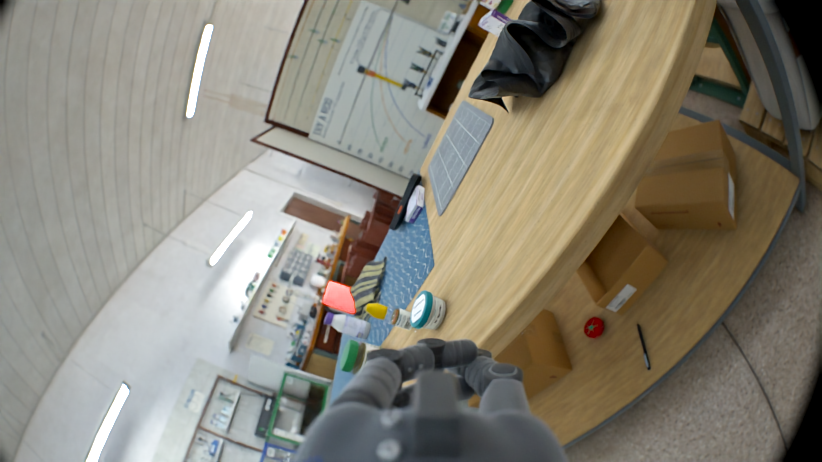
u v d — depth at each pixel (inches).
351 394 4.93
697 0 3.67
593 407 25.40
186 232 148.93
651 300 23.68
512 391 5.52
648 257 22.43
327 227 221.97
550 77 12.04
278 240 174.64
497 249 13.58
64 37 30.49
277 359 118.67
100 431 44.51
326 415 4.07
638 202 23.65
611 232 32.63
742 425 9.37
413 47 81.04
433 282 19.81
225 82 139.26
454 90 87.67
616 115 7.94
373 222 91.88
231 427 85.29
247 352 114.32
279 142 86.91
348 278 156.83
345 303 43.75
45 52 26.51
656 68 6.04
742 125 15.32
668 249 23.16
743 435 8.57
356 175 89.65
